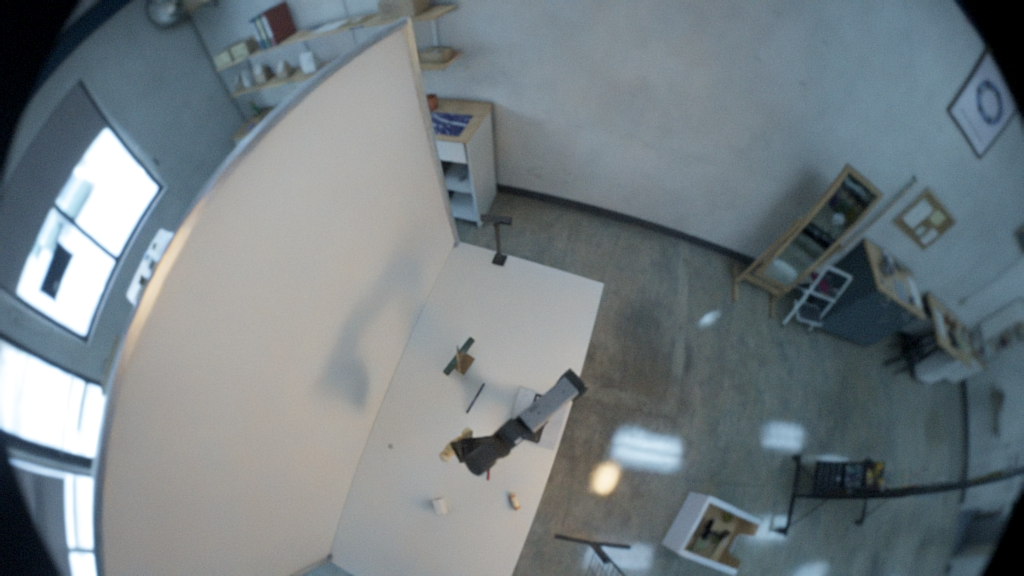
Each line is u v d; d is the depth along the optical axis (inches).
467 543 39.79
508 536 40.47
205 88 62.92
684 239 98.03
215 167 84.61
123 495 6.77
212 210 14.03
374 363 43.47
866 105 32.42
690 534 54.50
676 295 90.30
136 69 29.28
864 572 41.78
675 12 39.66
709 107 55.81
